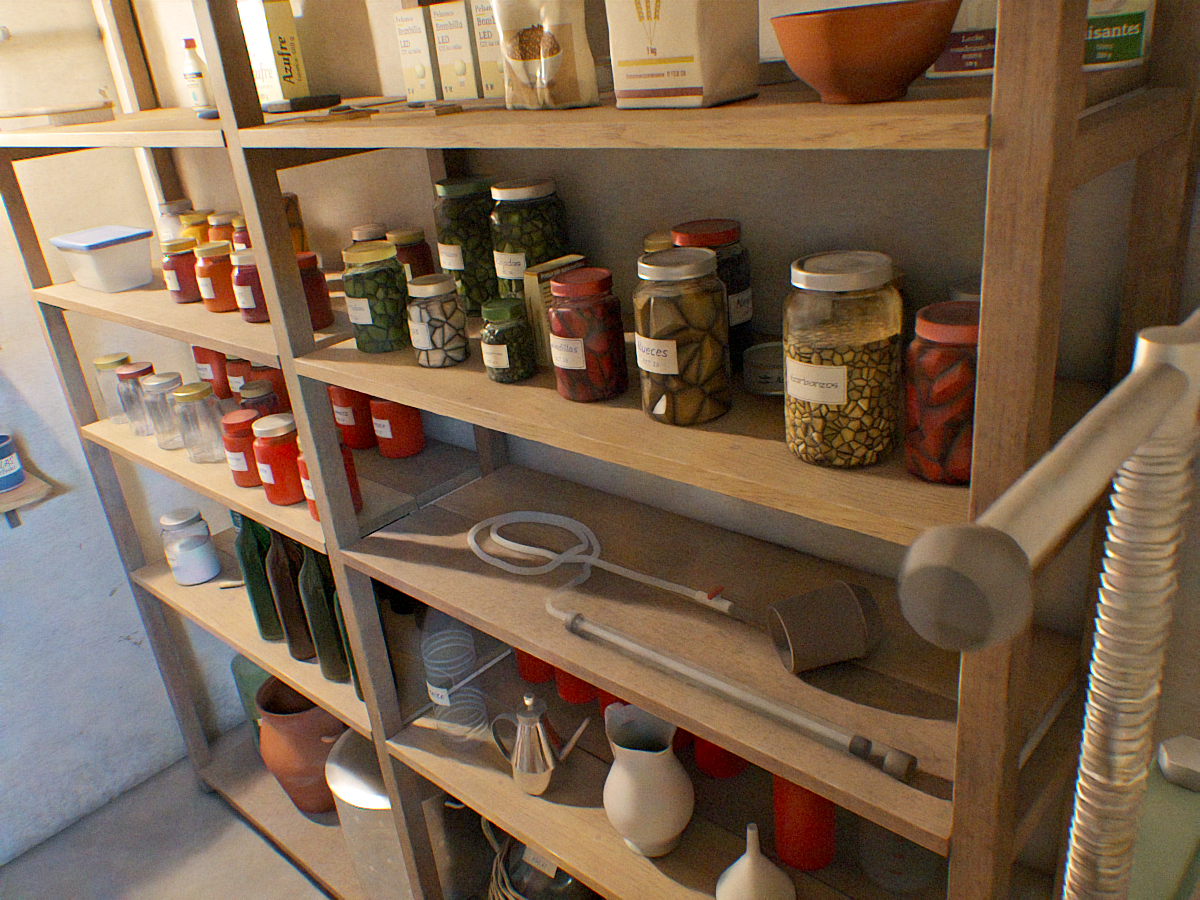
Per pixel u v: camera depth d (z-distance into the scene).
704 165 1.203
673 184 1.246
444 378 1.199
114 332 2.302
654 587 1.282
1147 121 0.736
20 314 2.149
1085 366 0.982
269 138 1.178
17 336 2.154
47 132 1.654
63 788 2.439
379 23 1.514
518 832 1.406
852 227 1.099
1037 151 0.601
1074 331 0.977
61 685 2.382
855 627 1.049
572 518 1.478
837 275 0.793
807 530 1.306
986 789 0.809
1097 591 1.012
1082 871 0.373
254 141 1.204
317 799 2.260
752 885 1.218
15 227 1.936
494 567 1.369
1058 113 0.588
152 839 2.393
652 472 0.938
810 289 0.810
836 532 1.274
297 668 1.829
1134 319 0.892
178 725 2.633
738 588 1.254
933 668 1.068
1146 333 0.294
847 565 1.282
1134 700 0.333
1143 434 0.261
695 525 1.417
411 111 1.096
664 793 1.282
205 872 2.278
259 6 1.540
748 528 1.378
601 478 1.555
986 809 0.816
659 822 1.281
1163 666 1.042
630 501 1.509
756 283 1.215
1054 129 0.591
